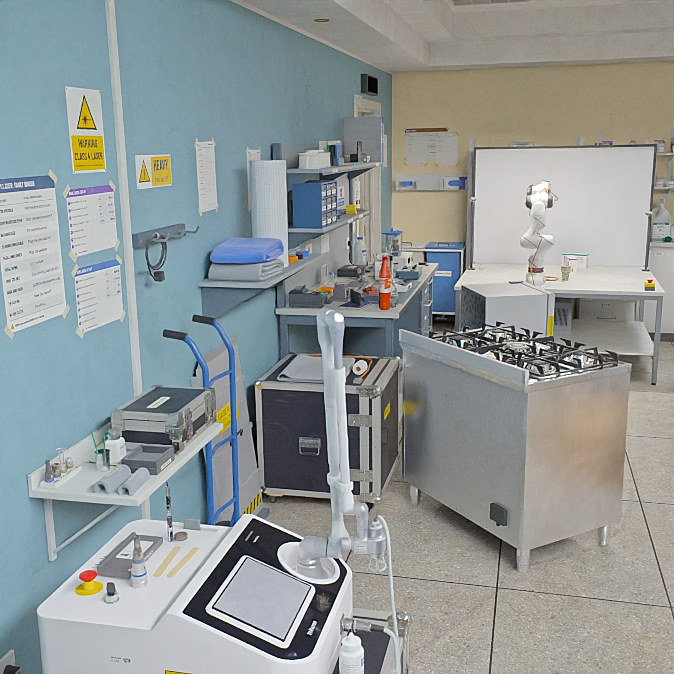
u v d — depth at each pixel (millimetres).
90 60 2677
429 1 5597
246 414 4054
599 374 3489
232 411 3418
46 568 2542
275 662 1685
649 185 7104
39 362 2459
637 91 7642
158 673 1755
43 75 2429
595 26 6931
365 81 6688
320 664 1767
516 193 7393
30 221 2388
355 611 2204
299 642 1762
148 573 1963
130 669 1769
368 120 5941
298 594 1901
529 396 3319
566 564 3614
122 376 2960
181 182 3389
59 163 2523
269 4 4105
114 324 2889
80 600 1853
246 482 3944
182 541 2117
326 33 5202
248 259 3538
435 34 6929
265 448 4135
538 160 7285
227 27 3825
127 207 2916
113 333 2885
